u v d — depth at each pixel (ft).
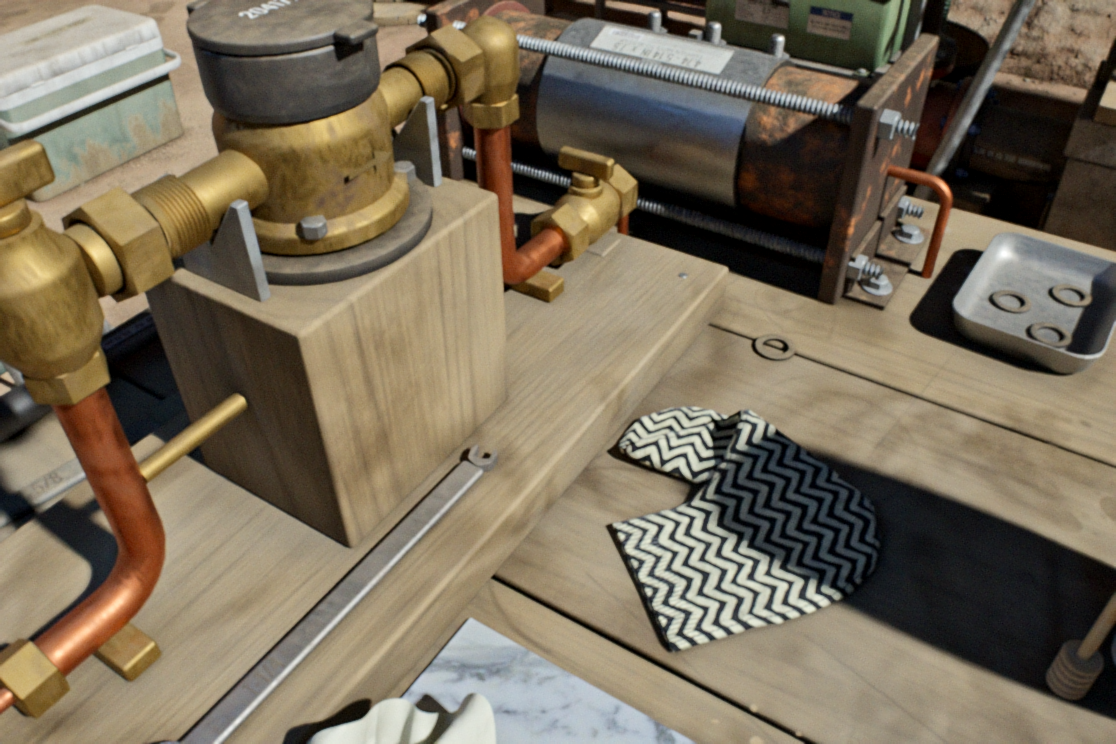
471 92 1.674
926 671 1.559
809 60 6.851
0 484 1.933
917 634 1.617
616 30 2.566
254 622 1.511
